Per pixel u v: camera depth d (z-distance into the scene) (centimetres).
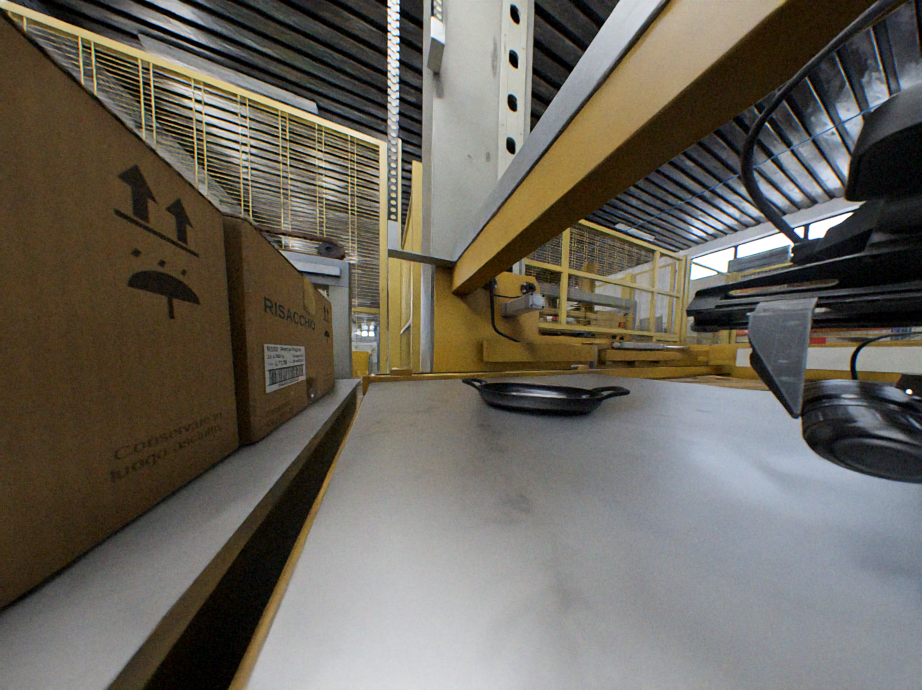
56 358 7.0
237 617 10.6
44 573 6.6
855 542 8.8
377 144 84.6
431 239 71.3
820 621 6.2
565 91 26.6
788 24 13.1
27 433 6.4
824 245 12.9
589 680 5.0
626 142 20.6
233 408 15.4
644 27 18.8
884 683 5.0
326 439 27.4
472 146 75.0
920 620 6.2
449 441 18.4
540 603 6.5
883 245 10.2
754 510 10.6
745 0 13.7
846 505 11.0
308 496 20.7
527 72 81.9
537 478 13.1
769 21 13.0
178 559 7.5
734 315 16.3
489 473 13.6
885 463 6.8
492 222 45.3
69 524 7.2
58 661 5.0
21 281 6.3
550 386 35.4
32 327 6.5
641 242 157.7
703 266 196.5
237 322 15.9
